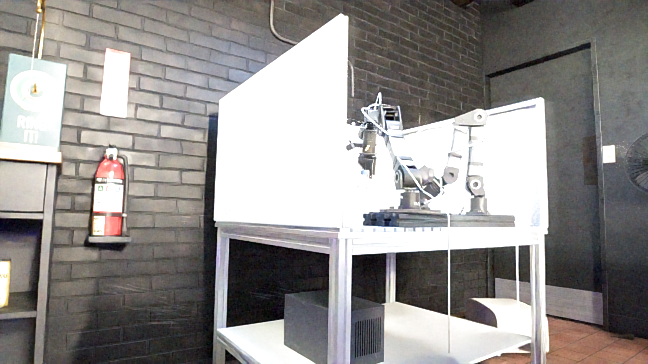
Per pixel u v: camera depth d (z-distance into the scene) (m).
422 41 2.893
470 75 3.241
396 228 1.058
